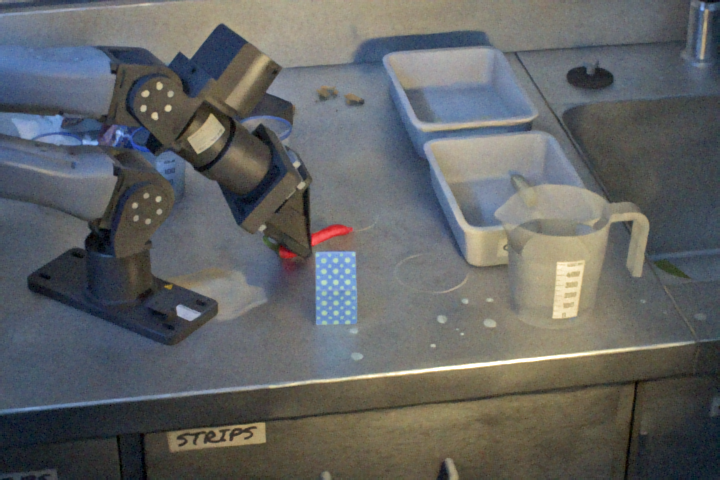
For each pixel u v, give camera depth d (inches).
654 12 81.74
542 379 59.23
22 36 76.32
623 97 77.17
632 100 77.01
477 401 60.46
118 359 58.45
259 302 61.73
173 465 59.46
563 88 77.96
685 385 61.92
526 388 59.31
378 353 58.88
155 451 58.98
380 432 60.39
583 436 62.29
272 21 78.27
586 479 63.47
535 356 58.78
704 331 60.17
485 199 68.41
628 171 78.76
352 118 75.06
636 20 81.79
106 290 60.29
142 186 58.22
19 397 56.43
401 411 60.06
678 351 59.72
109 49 57.15
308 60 79.69
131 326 59.83
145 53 57.66
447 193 64.99
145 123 57.04
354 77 78.86
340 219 67.12
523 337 59.80
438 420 60.59
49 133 67.45
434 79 77.38
